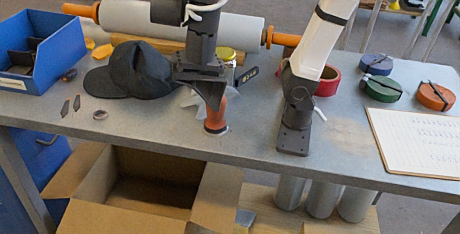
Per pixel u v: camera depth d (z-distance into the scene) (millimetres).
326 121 799
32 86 771
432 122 821
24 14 890
